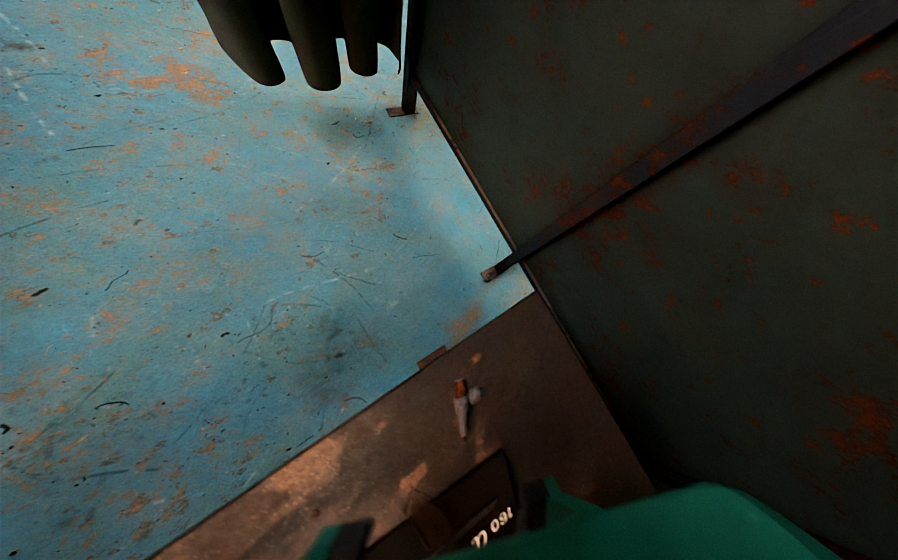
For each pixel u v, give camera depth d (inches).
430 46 34.00
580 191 25.06
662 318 23.84
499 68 26.54
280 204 34.28
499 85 27.49
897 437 14.99
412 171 43.81
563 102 22.57
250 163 34.33
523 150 28.71
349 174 39.27
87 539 21.18
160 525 22.82
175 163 31.09
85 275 25.50
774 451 20.89
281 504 7.72
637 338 27.17
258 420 27.28
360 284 35.24
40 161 26.62
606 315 29.33
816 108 12.44
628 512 3.87
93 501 21.83
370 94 45.11
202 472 24.68
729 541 3.43
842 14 10.49
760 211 15.54
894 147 11.28
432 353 36.08
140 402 24.46
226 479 25.15
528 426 11.40
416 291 37.98
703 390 23.63
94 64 30.85
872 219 12.51
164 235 28.73
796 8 11.74
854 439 16.57
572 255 29.57
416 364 35.01
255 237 32.06
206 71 35.59
